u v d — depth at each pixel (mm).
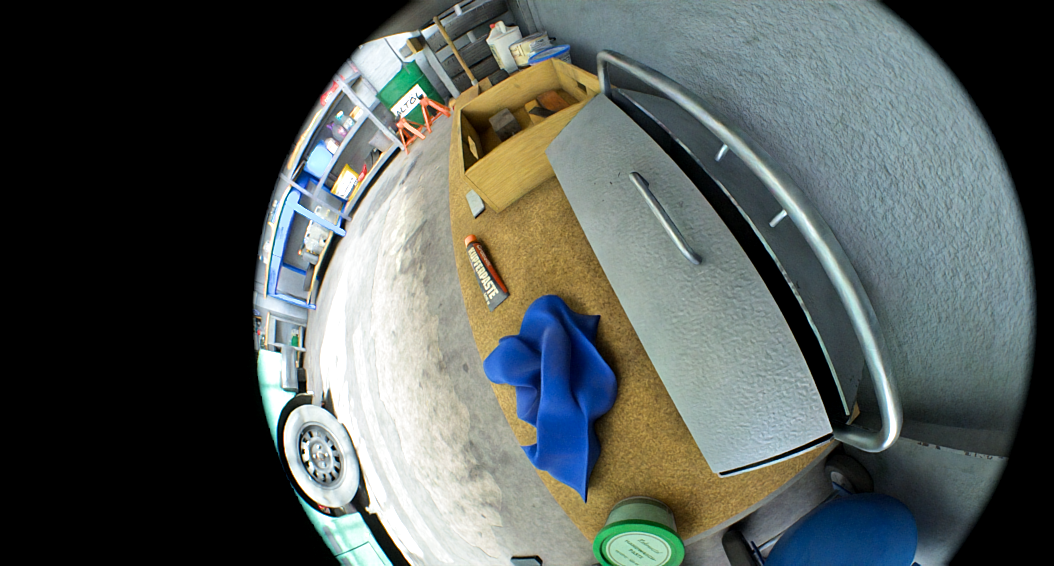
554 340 268
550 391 247
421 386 476
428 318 511
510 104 401
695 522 259
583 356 305
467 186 391
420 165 679
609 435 292
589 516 268
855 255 224
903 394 196
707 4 107
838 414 140
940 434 91
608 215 193
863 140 123
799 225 90
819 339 133
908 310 165
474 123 381
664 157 164
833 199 213
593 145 196
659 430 290
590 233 203
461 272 349
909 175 94
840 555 122
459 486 419
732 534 331
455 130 465
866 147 125
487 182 291
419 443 443
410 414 461
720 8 105
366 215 692
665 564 185
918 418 162
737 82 209
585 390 277
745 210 152
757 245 284
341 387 491
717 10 111
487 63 596
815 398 126
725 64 195
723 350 156
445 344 492
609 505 271
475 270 325
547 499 414
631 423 294
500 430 448
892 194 128
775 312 138
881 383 71
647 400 298
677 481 275
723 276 153
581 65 532
